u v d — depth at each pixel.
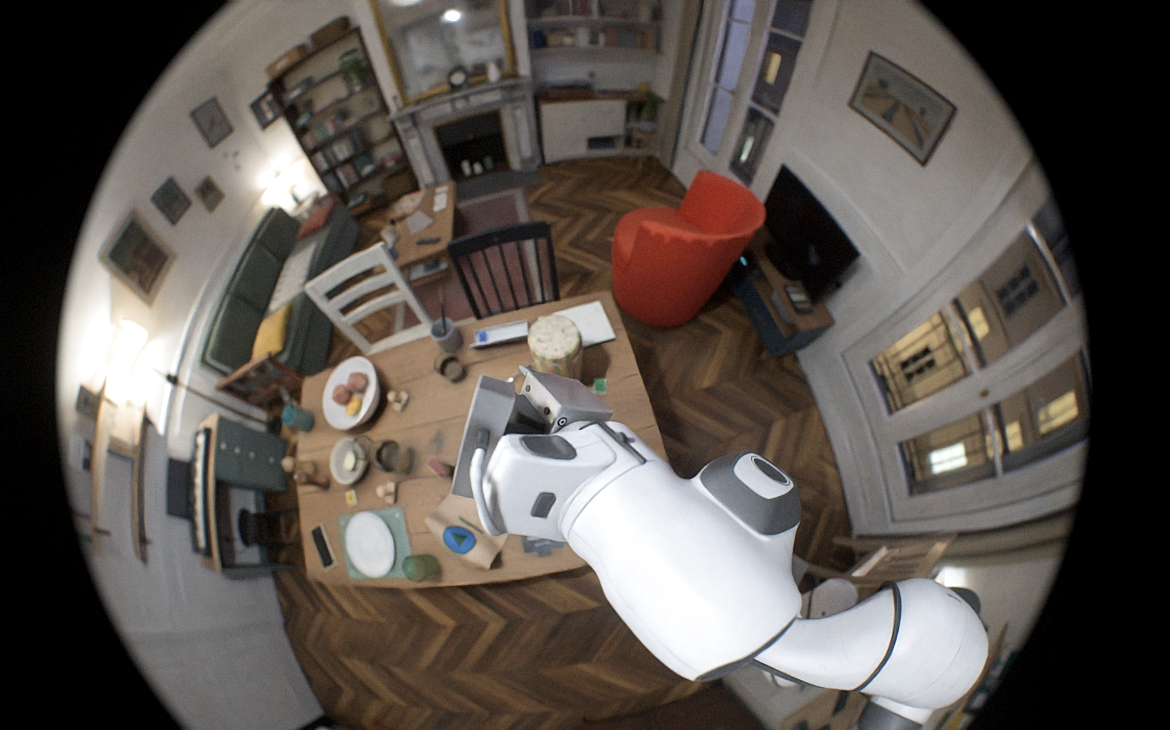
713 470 0.177
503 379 0.870
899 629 0.071
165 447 0.546
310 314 1.574
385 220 2.381
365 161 1.972
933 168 0.314
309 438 0.811
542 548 0.684
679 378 1.660
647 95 1.792
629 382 0.855
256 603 0.885
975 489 0.388
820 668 0.107
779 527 0.141
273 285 1.558
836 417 1.407
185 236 0.614
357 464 0.756
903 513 0.861
